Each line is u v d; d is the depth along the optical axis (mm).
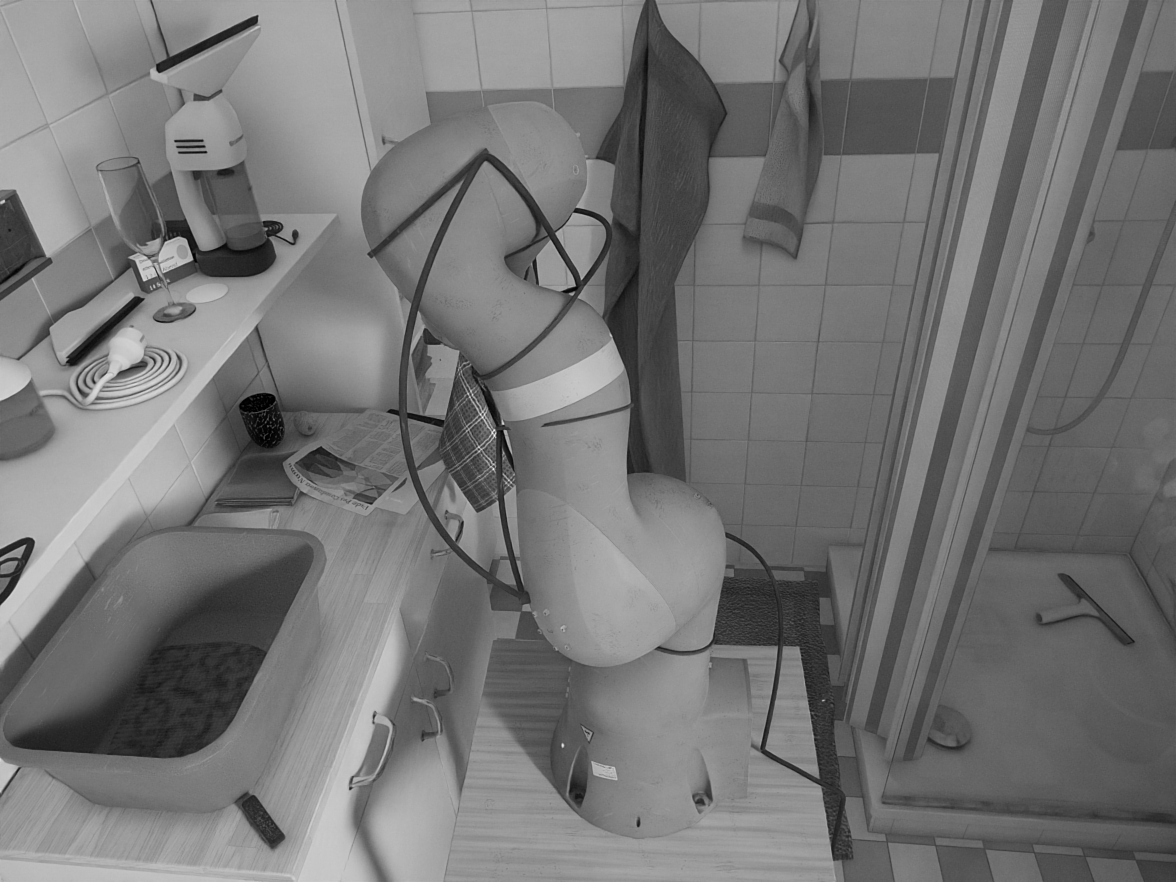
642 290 1831
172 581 1318
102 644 1196
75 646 1150
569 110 1793
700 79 1639
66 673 1131
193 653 1282
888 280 1944
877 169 1799
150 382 1047
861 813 1890
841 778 1959
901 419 1464
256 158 1545
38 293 1181
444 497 1682
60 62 1213
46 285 1195
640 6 1662
